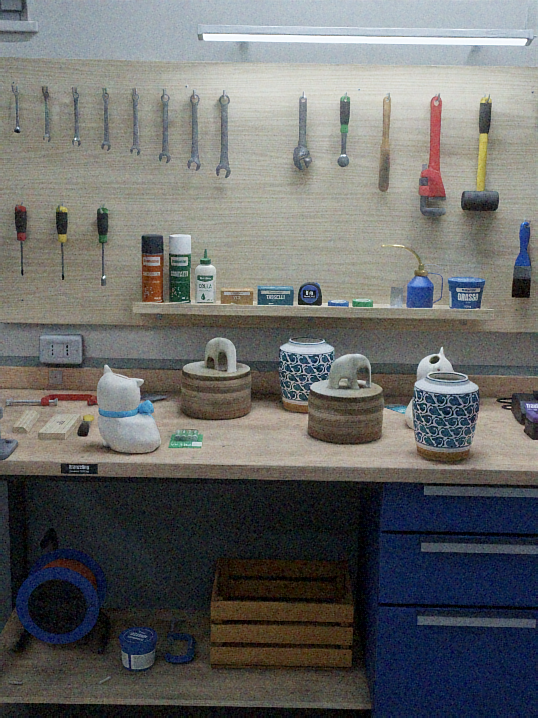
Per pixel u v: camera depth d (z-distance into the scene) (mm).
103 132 3011
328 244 3078
